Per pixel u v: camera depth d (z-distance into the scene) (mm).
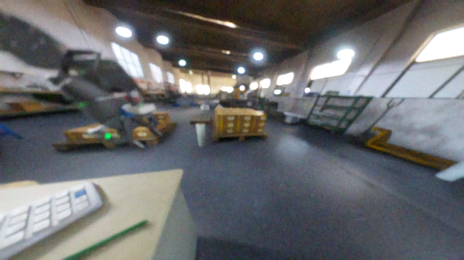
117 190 208
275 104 5074
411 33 3447
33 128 1830
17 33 123
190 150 1401
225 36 6695
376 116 2095
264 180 960
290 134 2276
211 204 722
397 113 1857
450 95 3005
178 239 270
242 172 1046
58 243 133
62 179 852
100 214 167
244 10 4607
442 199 865
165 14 4601
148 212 173
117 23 5544
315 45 6477
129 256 126
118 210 174
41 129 1807
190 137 1822
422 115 1638
